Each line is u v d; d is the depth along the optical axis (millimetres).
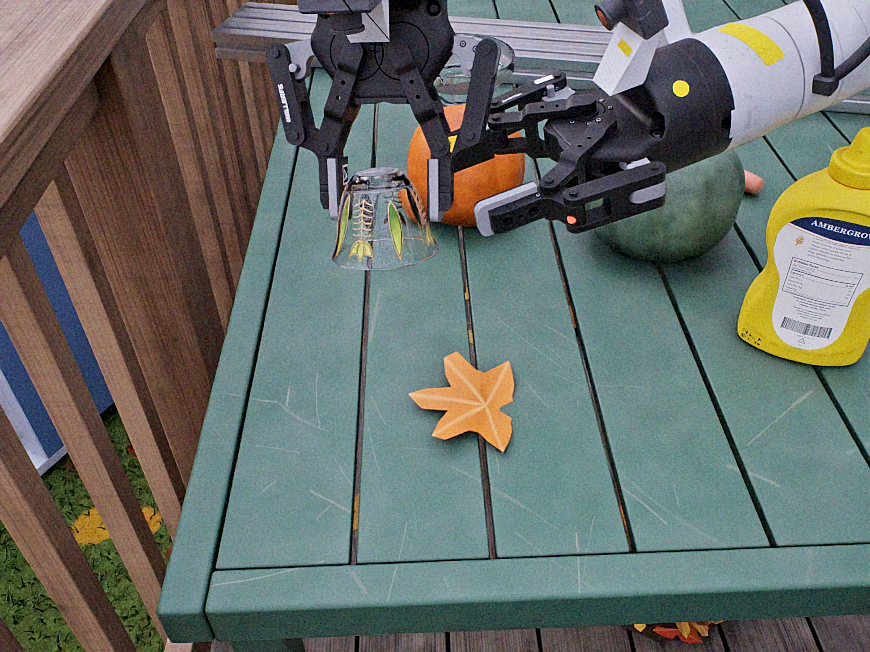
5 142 525
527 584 495
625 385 624
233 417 607
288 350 664
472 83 447
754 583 492
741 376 628
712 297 703
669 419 596
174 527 1204
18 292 737
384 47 451
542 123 960
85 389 861
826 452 568
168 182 969
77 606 847
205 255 1461
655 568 501
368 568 506
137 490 1472
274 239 787
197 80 1378
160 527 1409
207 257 1464
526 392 620
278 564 511
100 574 1341
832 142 907
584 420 597
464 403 605
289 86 465
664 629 1224
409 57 442
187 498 551
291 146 930
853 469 556
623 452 573
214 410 613
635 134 466
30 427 1416
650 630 1230
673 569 500
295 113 469
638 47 444
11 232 645
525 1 1278
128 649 952
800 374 628
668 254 708
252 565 511
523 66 1024
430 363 648
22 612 1291
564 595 489
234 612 488
